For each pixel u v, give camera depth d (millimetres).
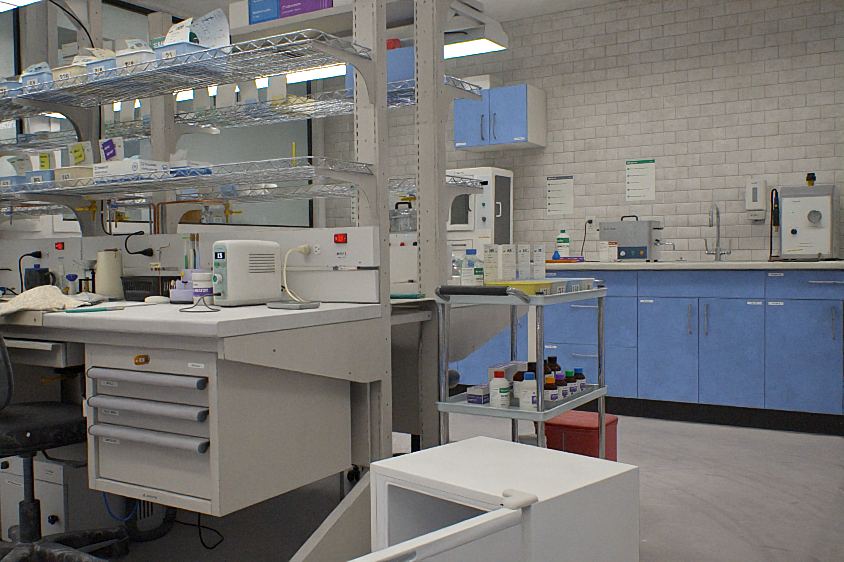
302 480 2291
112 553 2722
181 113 3563
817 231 4498
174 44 2569
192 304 2645
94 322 2189
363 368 2452
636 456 4005
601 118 5549
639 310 4858
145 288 2833
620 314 4920
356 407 2565
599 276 4980
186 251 2714
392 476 1874
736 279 4564
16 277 3498
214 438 2028
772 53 4972
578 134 5639
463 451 2026
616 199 5515
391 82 2986
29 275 3261
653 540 2840
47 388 3176
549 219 5776
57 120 4727
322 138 6782
